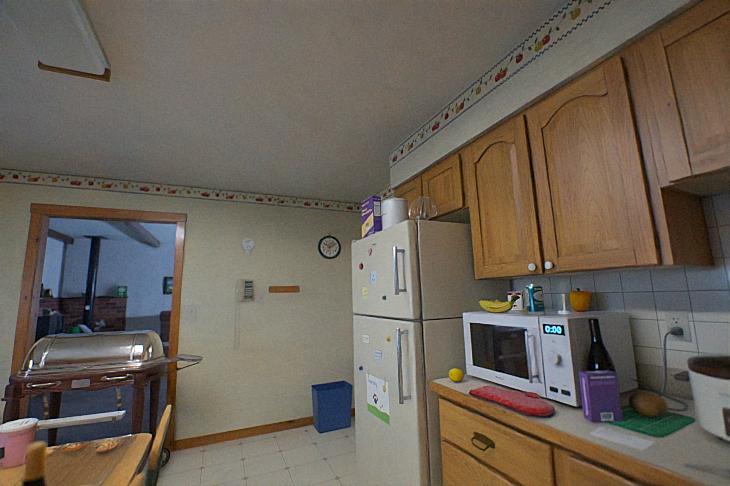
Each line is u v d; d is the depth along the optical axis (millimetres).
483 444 1166
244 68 1538
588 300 1315
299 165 2726
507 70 1470
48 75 1514
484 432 1165
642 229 973
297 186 3250
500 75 1508
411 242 1557
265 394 3082
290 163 2678
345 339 3513
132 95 1703
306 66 1540
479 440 1183
